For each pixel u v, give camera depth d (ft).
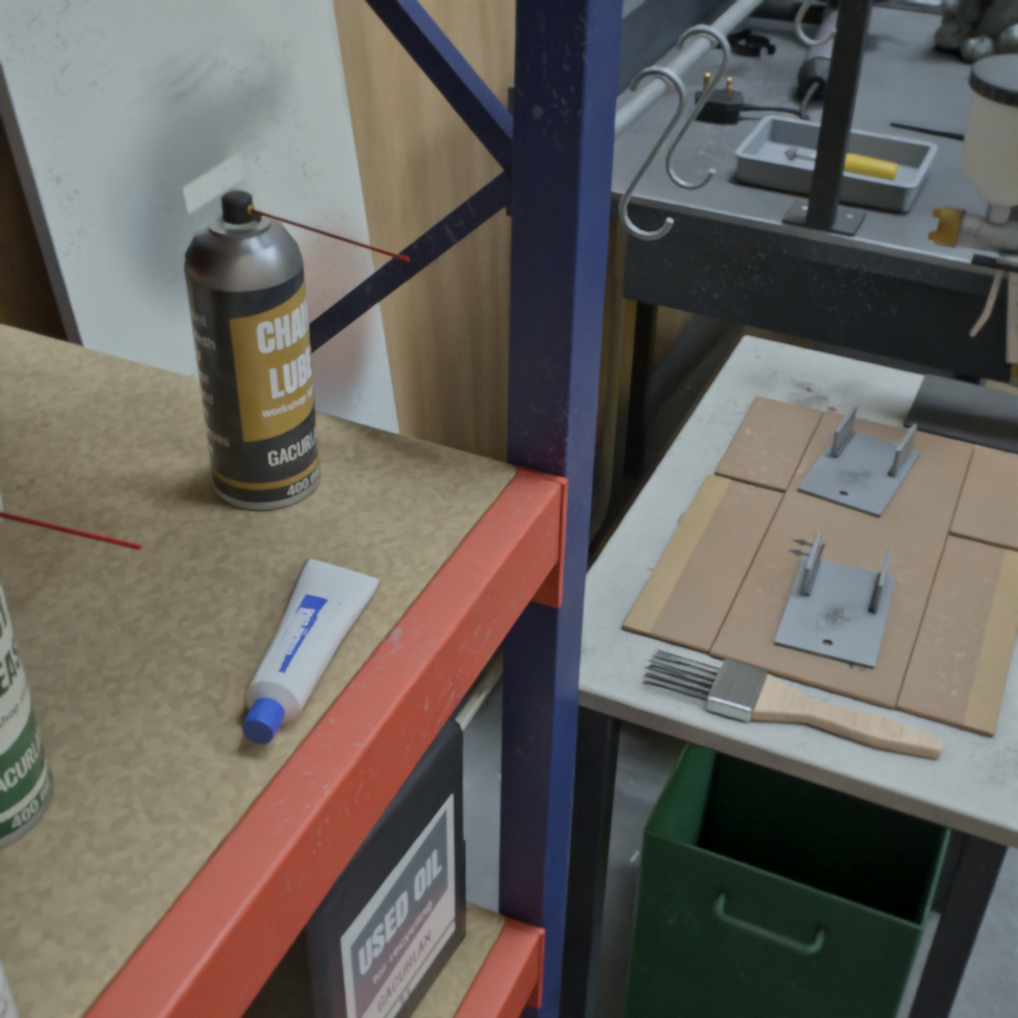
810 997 4.678
